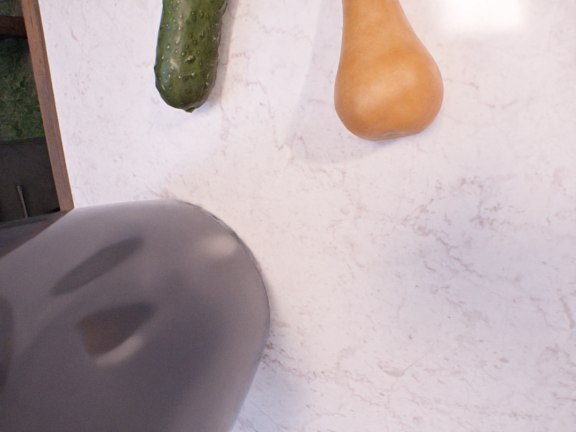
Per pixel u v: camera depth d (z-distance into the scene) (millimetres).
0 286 177
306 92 297
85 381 172
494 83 241
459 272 292
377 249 315
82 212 278
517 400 305
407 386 346
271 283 371
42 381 158
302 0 274
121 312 210
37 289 187
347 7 232
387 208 300
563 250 255
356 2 226
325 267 341
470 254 284
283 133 316
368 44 216
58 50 390
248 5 292
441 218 285
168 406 206
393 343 337
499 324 292
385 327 335
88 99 394
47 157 826
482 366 309
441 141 268
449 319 308
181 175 374
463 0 232
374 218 308
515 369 297
